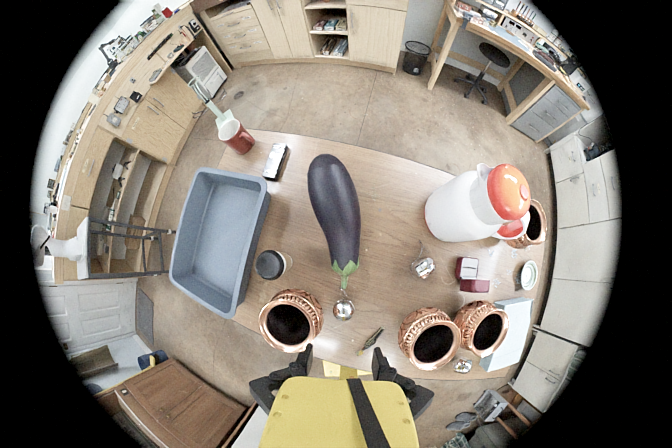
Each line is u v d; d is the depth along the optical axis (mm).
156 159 1335
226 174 432
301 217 468
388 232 434
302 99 1433
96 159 651
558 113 614
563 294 588
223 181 495
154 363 887
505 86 1088
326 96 1407
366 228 443
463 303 371
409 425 56
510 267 361
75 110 909
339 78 1436
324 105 1389
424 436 729
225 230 487
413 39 1257
